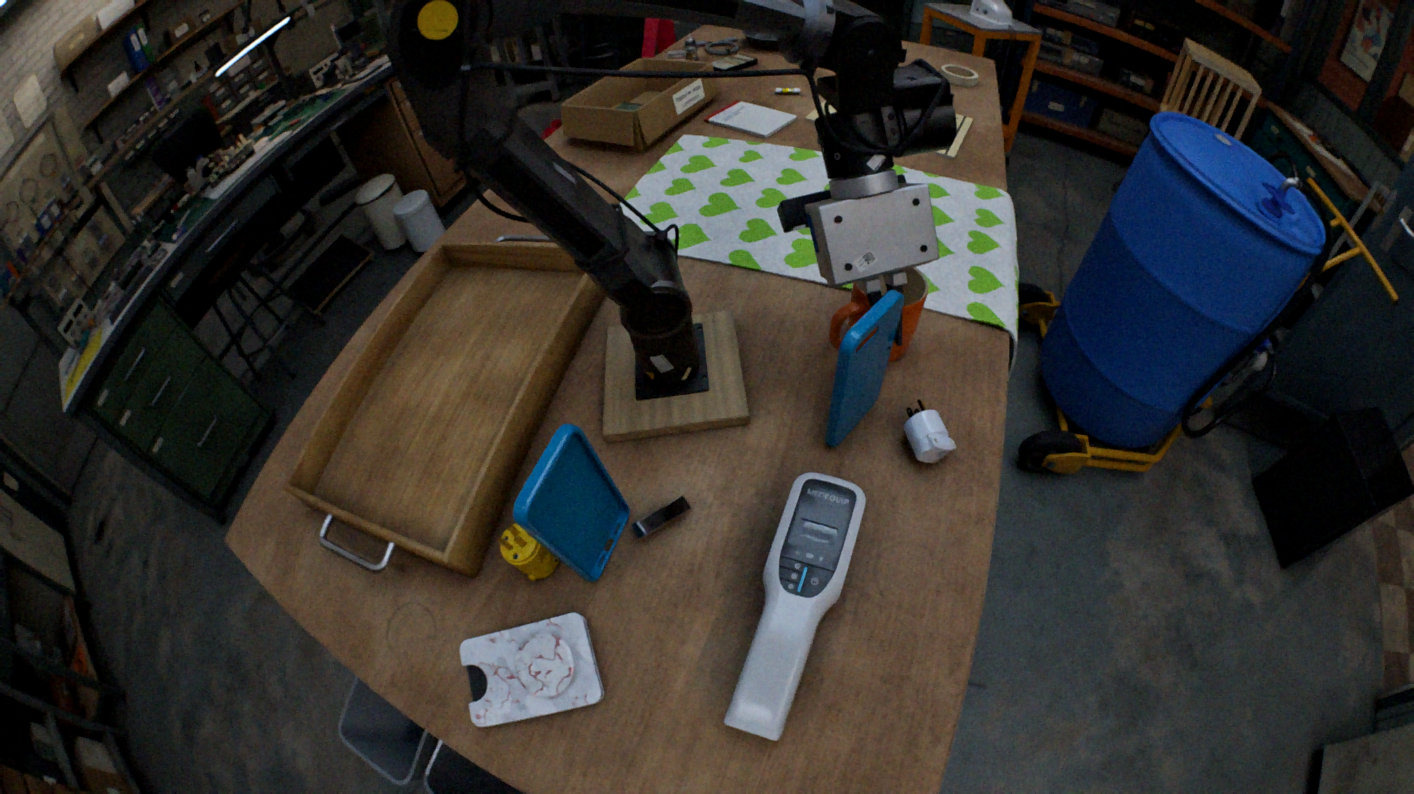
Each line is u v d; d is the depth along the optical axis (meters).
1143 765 0.876
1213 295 0.793
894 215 0.390
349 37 1.261
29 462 0.856
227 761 0.794
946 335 0.594
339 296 1.911
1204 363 0.917
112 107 0.964
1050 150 2.419
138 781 0.581
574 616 0.415
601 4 0.232
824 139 0.368
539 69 0.237
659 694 0.388
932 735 0.361
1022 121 2.618
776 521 0.474
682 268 0.668
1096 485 1.323
